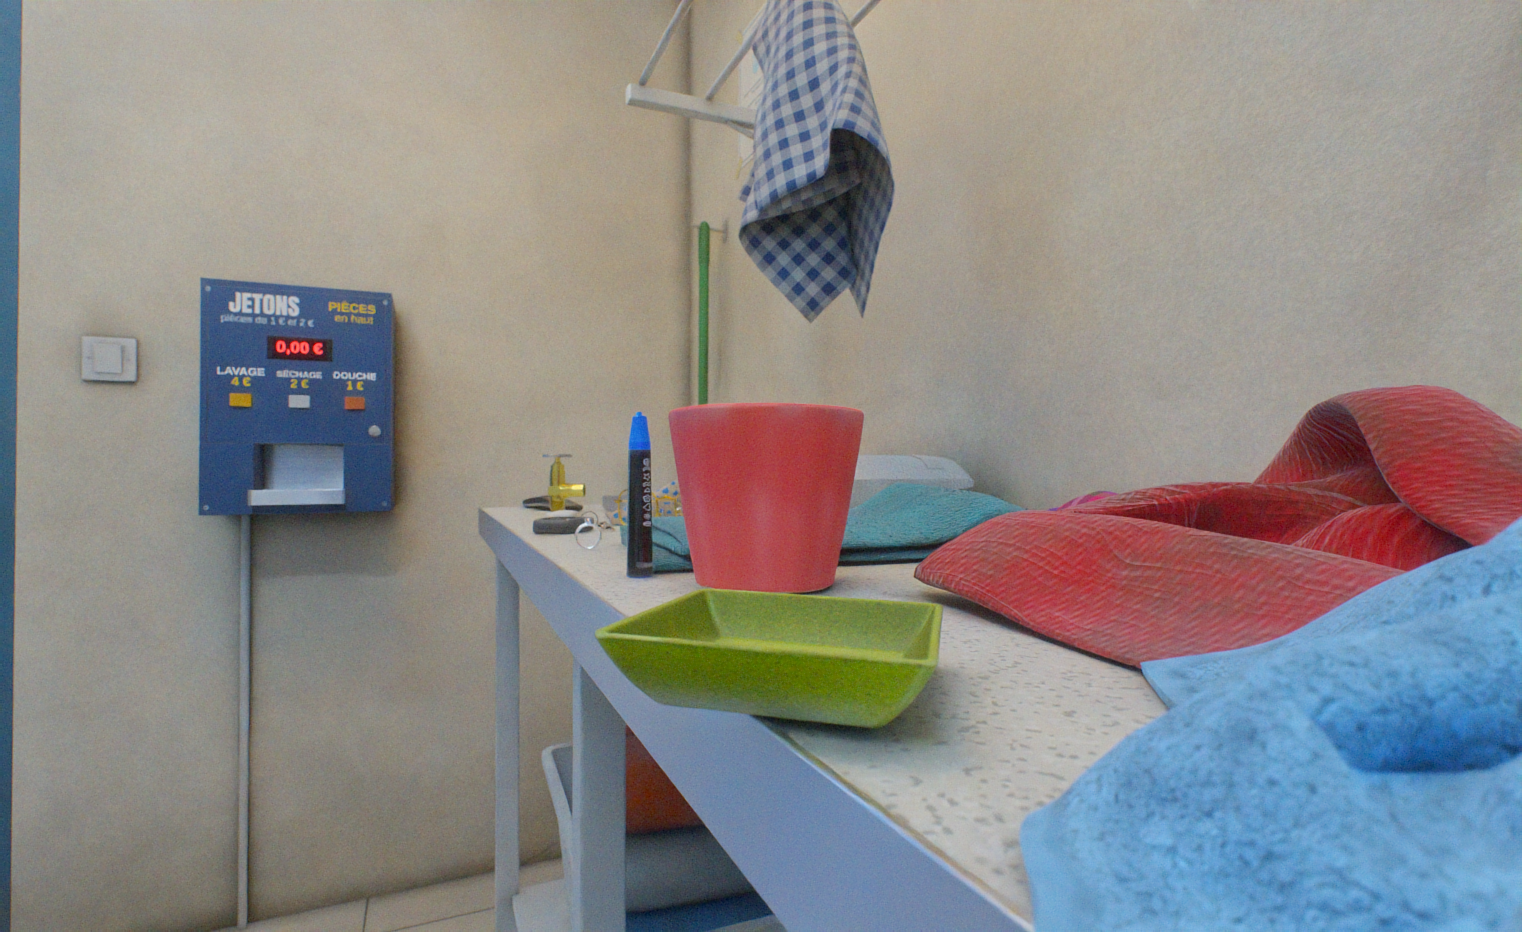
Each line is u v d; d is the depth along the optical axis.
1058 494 0.809
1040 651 0.267
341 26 1.642
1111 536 0.334
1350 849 0.084
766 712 0.187
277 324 1.421
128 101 1.487
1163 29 0.695
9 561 1.404
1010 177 0.878
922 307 1.033
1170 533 0.318
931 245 1.015
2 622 1.398
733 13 1.681
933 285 1.011
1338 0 0.561
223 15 1.554
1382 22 0.535
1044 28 0.830
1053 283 0.817
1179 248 0.680
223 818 1.532
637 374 1.900
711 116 1.148
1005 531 0.369
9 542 1.404
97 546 1.457
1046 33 0.827
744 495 0.369
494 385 1.759
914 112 1.052
